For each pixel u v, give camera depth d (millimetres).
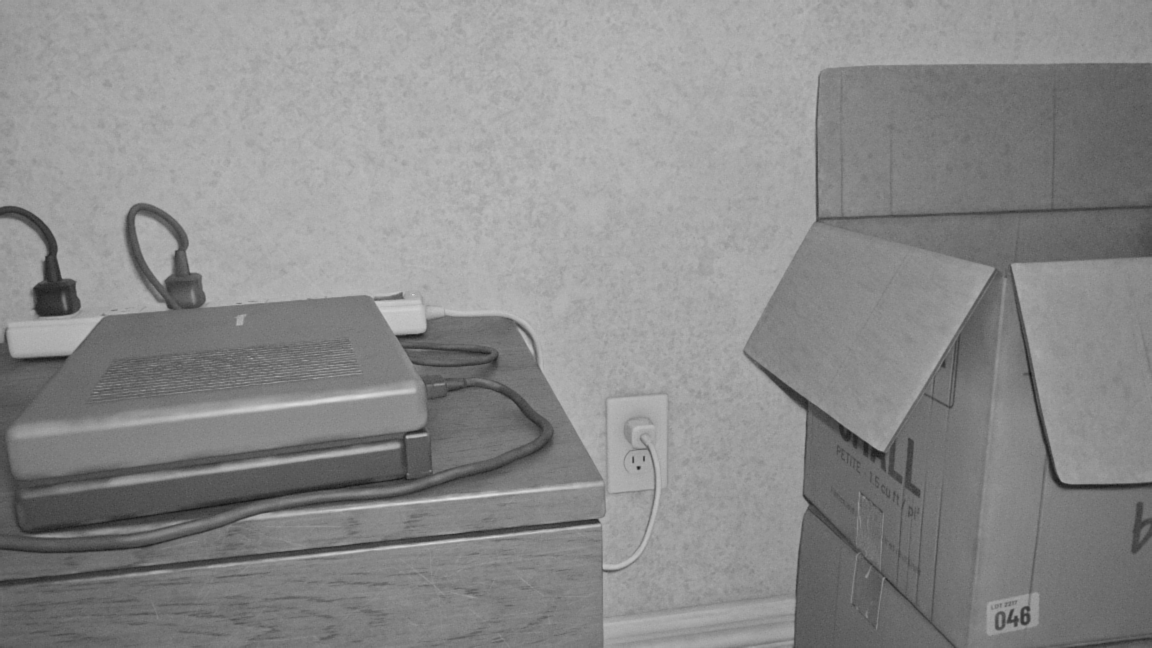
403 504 432
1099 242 948
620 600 1035
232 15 813
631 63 895
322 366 466
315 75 839
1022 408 625
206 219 849
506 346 723
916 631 750
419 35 849
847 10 926
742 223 957
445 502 436
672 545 1031
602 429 980
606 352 961
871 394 664
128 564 412
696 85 913
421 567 441
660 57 899
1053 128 921
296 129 846
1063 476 563
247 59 824
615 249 936
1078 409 574
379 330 547
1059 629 676
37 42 787
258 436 418
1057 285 593
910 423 729
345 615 439
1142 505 661
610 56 889
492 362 675
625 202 926
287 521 422
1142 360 589
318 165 858
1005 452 631
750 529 1047
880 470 785
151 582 416
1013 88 909
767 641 1069
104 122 812
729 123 929
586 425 976
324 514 425
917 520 727
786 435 1028
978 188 914
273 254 869
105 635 418
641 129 912
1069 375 579
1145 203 947
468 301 918
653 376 978
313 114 846
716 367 990
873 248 759
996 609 662
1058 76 916
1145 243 957
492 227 905
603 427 980
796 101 938
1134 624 687
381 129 862
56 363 695
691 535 1033
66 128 807
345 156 861
